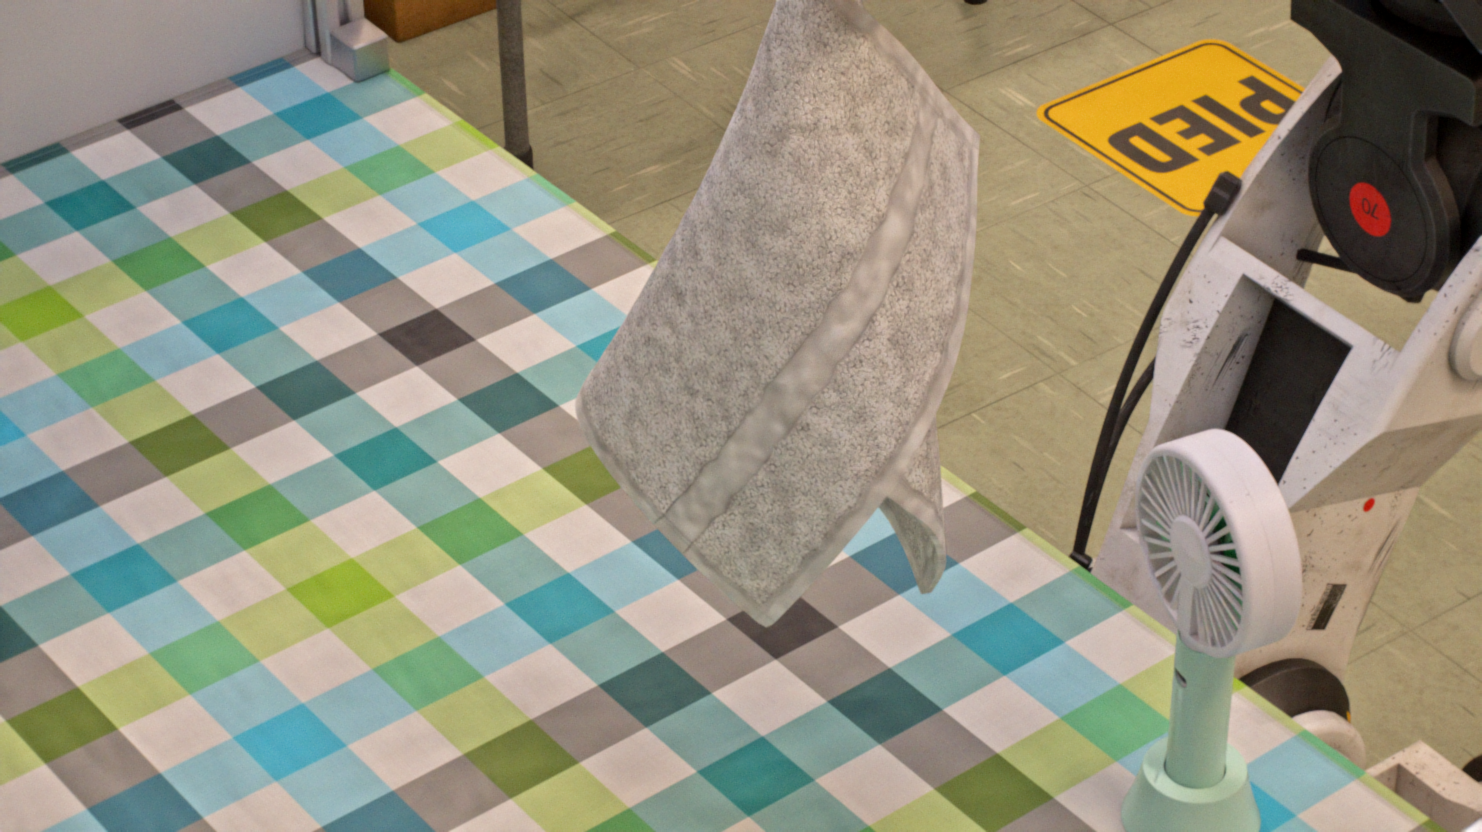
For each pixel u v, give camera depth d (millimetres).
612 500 1833
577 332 1960
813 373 1423
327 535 1812
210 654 1735
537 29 3653
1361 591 1831
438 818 1635
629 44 3625
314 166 2107
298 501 1836
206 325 1970
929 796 1643
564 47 3622
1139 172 3407
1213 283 1797
